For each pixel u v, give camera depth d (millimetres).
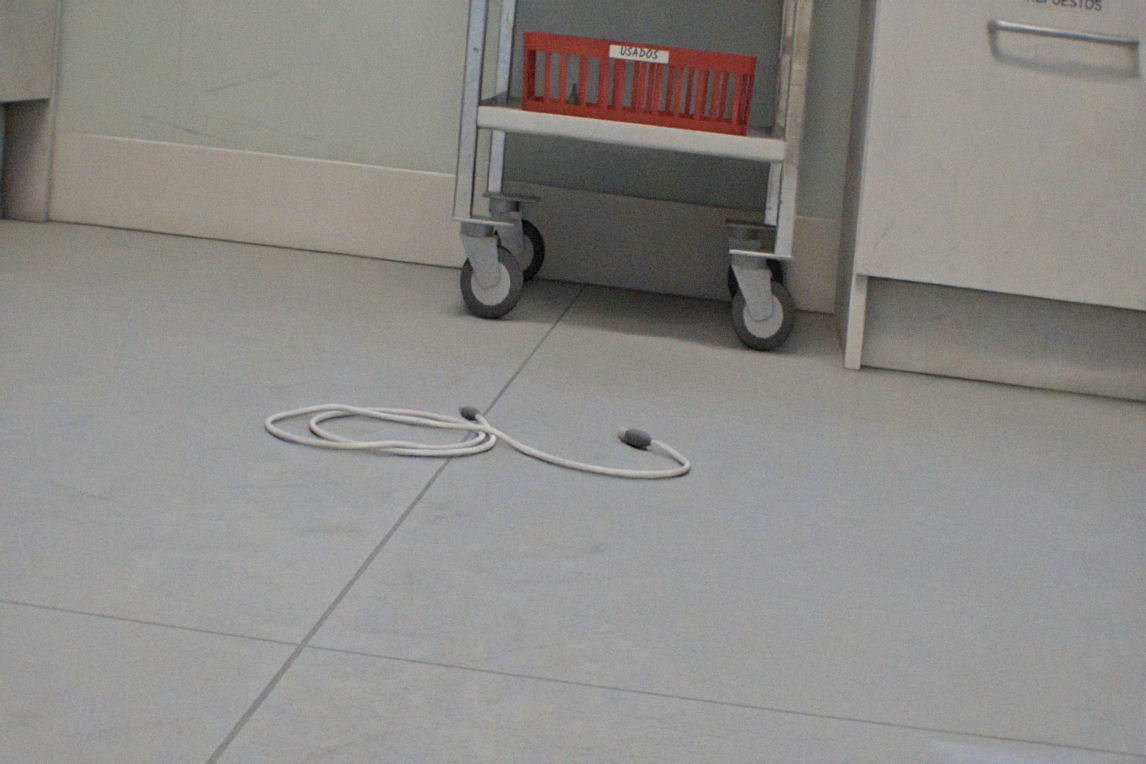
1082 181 2483
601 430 1995
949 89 2486
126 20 3115
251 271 2826
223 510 1532
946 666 1341
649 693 1222
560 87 2659
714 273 3064
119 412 1830
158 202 3127
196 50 3110
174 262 2832
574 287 3033
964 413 2325
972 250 2503
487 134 3085
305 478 1663
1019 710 1263
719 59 2641
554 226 3078
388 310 2608
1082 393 2568
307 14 3090
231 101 3113
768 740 1162
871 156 2502
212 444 1746
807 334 2817
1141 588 1604
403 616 1320
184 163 3117
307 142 3109
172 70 3116
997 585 1566
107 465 1629
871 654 1350
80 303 2400
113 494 1541
